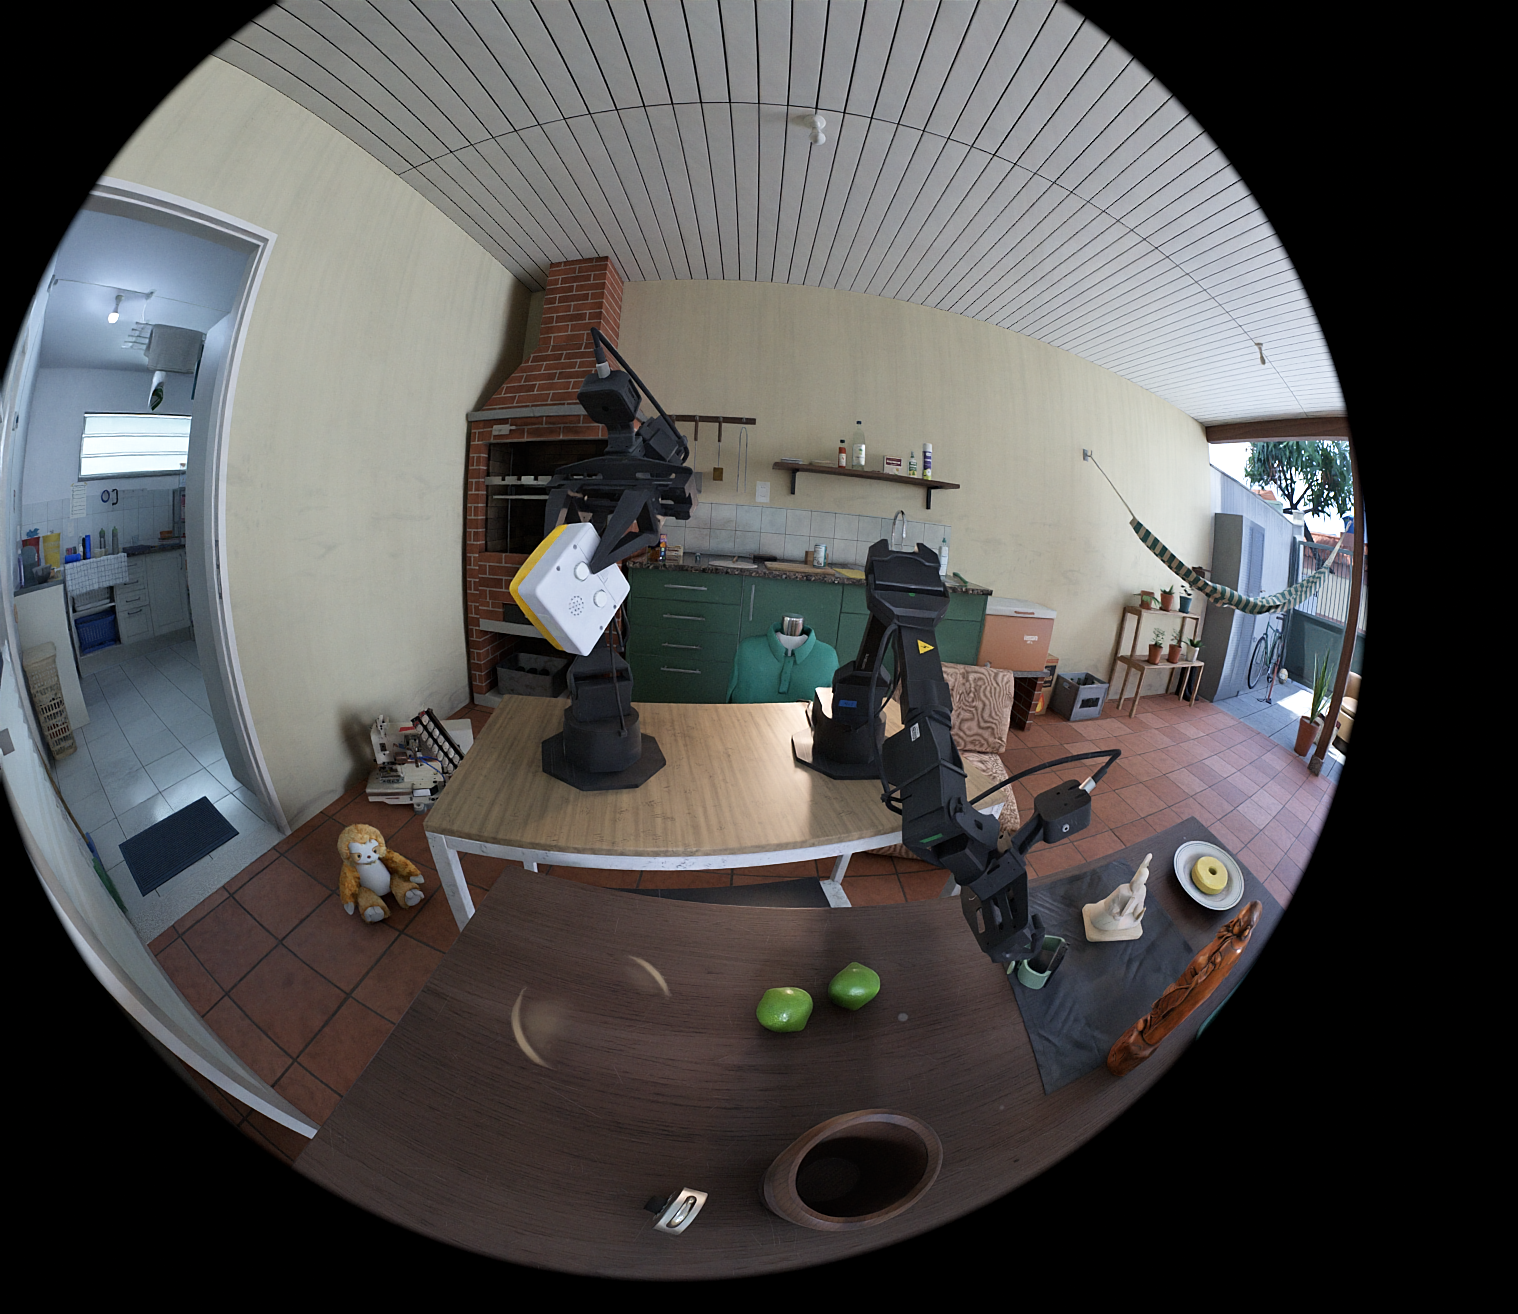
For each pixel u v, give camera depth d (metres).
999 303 1.898
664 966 0.330
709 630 2.224
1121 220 0.650
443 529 2.164
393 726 1.476
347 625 1.503
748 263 2.212
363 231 1.101
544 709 0.893
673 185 1.491
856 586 2.083
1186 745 1.374
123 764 0.758
